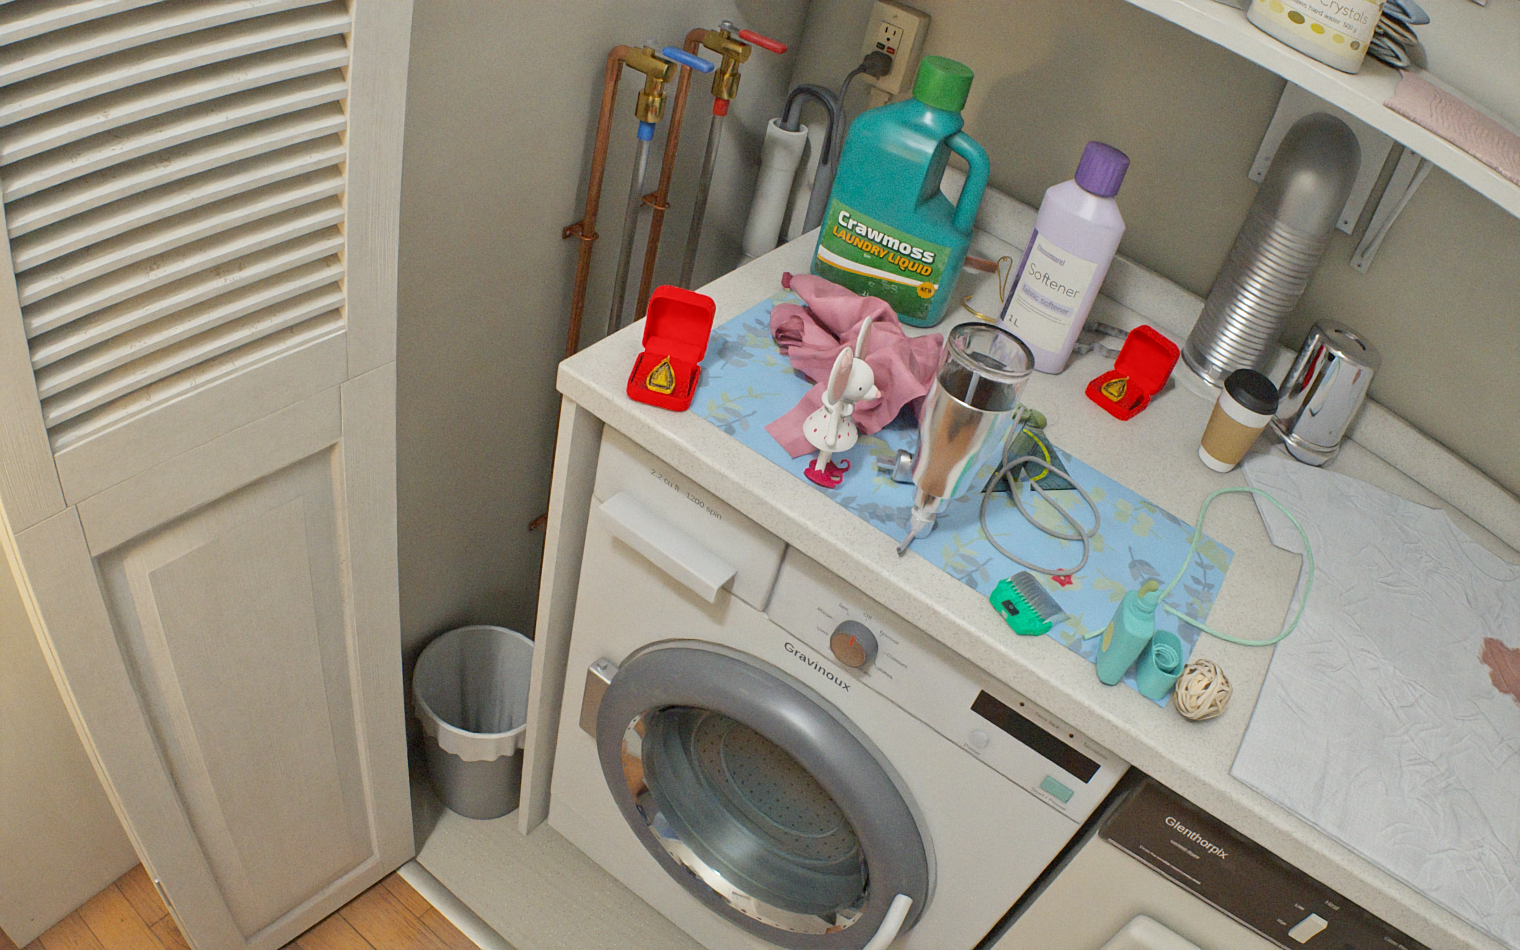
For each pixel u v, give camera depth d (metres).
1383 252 1.131
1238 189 1.216
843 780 1.022
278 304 0.784
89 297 0.630
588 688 1.247
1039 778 0.922
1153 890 0.903
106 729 0.833
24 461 0.639
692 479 0.966
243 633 0.932
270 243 0.734
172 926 1.277
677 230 1.495
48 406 0.646
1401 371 1.176
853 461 0.982
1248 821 0.760
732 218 1.609
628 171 1.319
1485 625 0.991
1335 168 1.037
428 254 1.094
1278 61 0.730
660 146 1.347
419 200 1.039
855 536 0.906
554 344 1.389
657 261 1.495
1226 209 1.237
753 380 1.047
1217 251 1.268
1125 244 1.340
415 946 1.372
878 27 1.371
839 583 0.964
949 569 0.897
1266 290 1.129
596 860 1.525
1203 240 1.273
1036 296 1.135
